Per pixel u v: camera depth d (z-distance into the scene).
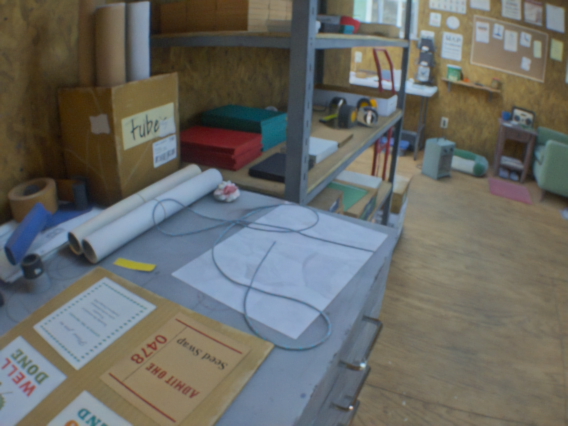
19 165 0.654
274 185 0.887
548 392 1.275
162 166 0.773
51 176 0.743
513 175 3.552
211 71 1.172
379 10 3.845
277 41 0.706
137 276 0.532
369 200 1.556
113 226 0.572
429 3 3.523
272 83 1.542
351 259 0.596
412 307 1.851
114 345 0.402
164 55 0.964
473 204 2.973
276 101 1.612
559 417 1.139
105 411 0.318
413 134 4.058
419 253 2.297
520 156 3.739
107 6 0.538
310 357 0.419
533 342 1.569
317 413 0.466
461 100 3.830
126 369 0.372
